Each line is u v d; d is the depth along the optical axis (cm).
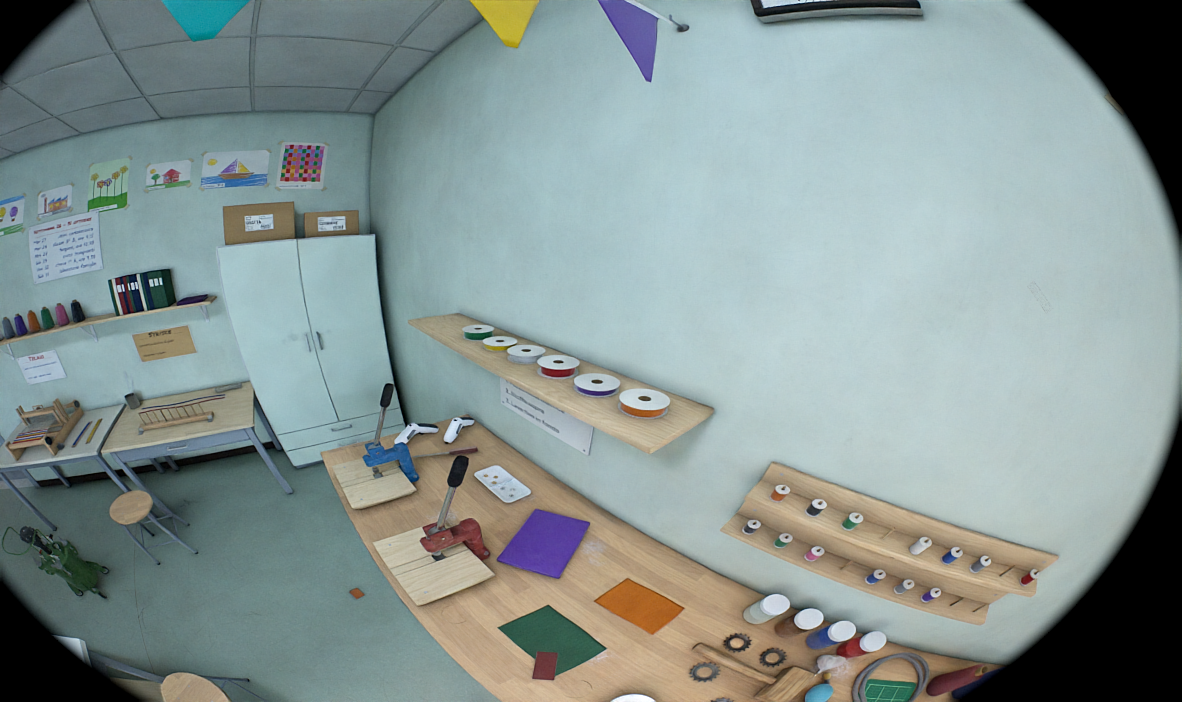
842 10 18.4
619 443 83.8
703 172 51.8
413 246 156.7
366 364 202.8
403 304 186.2
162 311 130.1
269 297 154.9
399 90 144.1
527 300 98.4
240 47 61.3
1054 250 14.6
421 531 77.3
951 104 18.0
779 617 44.7
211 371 173.8
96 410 113.5
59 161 56.0
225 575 89.1
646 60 37.2
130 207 108.8
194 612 55.3
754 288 51.6
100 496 96.7
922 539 27.1
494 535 82.3
